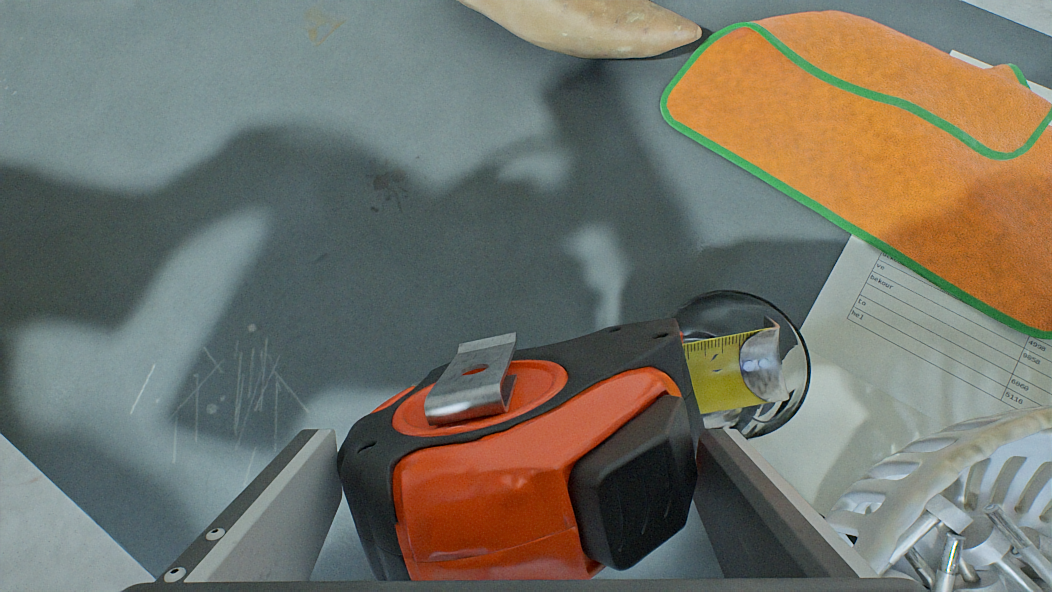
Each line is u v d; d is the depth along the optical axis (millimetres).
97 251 332
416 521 96
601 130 327
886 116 303
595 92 335
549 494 95
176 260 326
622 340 145
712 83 326
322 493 114
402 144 335
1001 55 319
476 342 155
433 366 295
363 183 330
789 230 300
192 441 294
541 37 317
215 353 307
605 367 126
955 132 291
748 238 301
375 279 312
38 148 357
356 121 343
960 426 201
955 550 212
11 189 350
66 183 347
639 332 149
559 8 301
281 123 347
